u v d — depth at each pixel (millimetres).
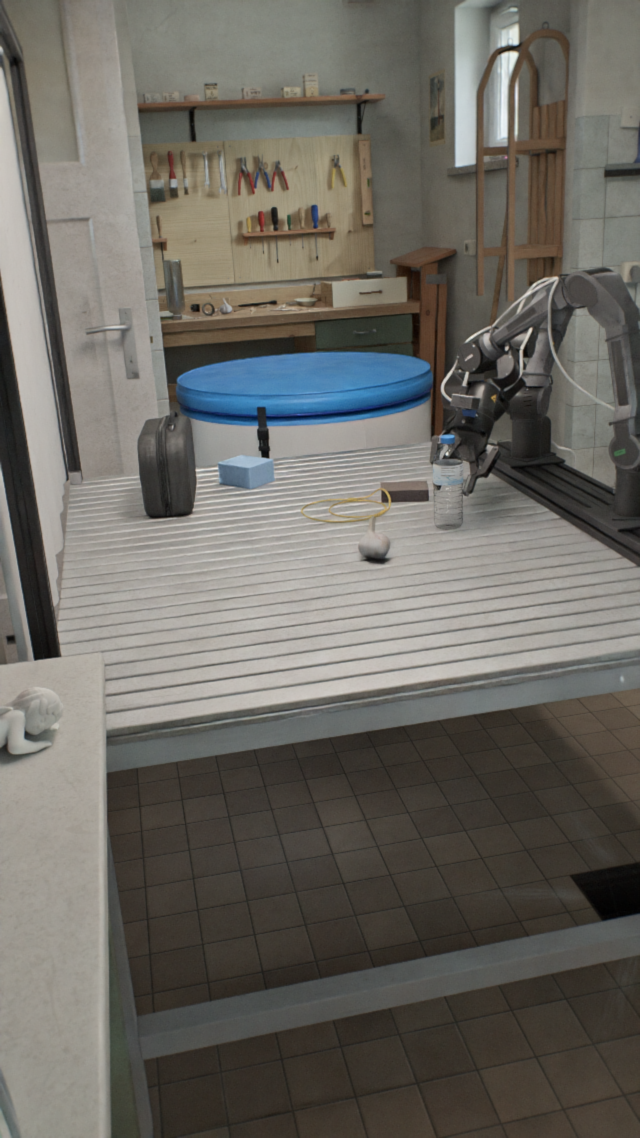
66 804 787
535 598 1503
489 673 1281
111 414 2856
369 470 2286
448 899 1926
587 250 3181
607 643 1339
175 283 4344
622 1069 1531
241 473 2188
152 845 2146
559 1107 1473
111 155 2621
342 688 1257
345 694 1245
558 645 1346
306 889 1978
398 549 1751
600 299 1610
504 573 1618
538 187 3641
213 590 1611
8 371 1027
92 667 1026
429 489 2111
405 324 4601
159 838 2168
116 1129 1190
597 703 2632
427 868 2019
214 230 4833
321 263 4992
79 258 2697
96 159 2616
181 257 4843
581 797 2227
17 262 1700
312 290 5028
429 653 1340
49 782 819
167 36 4532
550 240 3581
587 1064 1543
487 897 1925
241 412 2753
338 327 4540
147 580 1673
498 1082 1521
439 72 4543
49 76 2541
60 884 692
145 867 2074
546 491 1920
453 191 4555
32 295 2076
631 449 1641
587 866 1997
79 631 1480
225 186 4740
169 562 1754
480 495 2043
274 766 2423
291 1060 1582
